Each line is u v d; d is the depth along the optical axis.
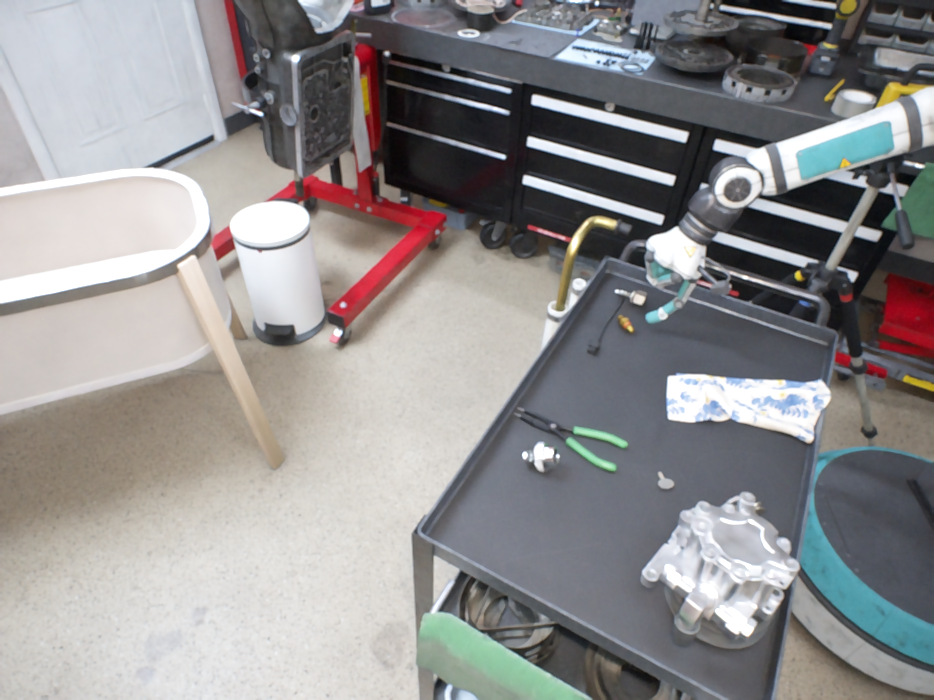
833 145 0.882
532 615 1.075
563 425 0.957
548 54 2.071
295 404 2.062
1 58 2.375
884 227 1.811
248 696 1.417
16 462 1.855
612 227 1.067
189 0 2.968
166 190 1.717
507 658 0.726
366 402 2.081
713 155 2.031
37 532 1.693
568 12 2.352
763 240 2.115
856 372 1.772
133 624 1.524
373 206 2.714
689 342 1.109
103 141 2.867
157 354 1.543
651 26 2.167
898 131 0.853
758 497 0.875
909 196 1.730
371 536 1.722
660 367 1.059
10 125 2.501
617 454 0.920
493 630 0.972
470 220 2.880
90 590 1.582
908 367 2.124
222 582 1.610
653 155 2.130
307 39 1.914
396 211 2.680
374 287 2.290
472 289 2.552
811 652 1.537
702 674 0.699
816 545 1.482
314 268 2.205
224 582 1.610
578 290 1.178
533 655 0.989
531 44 2.140
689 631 0.662
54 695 1.404
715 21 2.069
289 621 1.544
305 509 1.776
